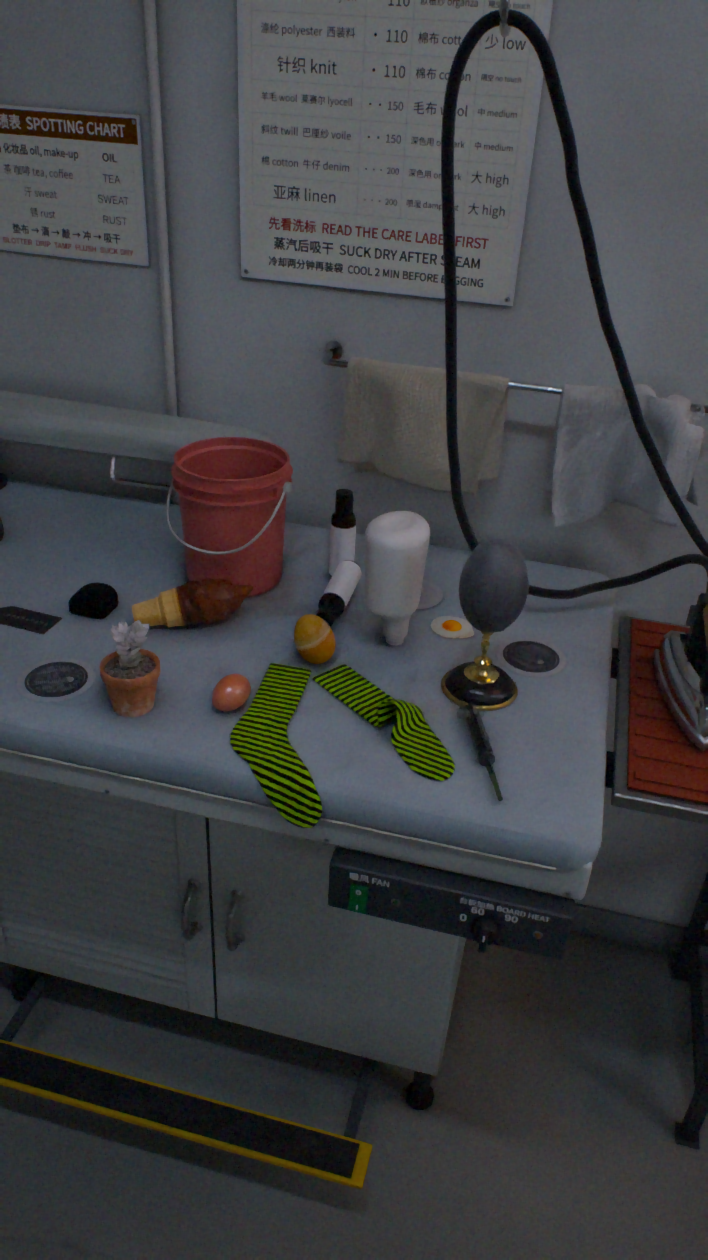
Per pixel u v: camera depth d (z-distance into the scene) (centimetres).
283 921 150.1
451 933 114.2
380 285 147.9
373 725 119.9
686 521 133.8
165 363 162.6
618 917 202.7
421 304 148.7
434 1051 157.2
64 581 147.2
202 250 153.0
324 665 131.1
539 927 110.0
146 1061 177.1
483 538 166.4
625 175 132.7
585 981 197.2
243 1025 184.5
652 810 113.0
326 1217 155.3
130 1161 161.4
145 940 162.1
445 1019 152.5
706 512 154.1
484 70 129.8
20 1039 179.7
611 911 203.1
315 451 166.0
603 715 125.0
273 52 135.2
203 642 134.5
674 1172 164.4
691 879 193.5
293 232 147.2
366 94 134.9
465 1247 152.5
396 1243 152.5
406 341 152.2
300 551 159.6
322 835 114.8
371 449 155.4
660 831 189.2
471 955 201.3
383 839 112.6
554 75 102.5
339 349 155.0
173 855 149.6
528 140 132.8
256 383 162.3
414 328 150.9
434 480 153.8
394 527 124.7
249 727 118.1
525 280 143.1
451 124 104.8
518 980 196.6
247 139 142.0
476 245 141.5
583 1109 173.3
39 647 131.4
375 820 110.6
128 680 114.9
